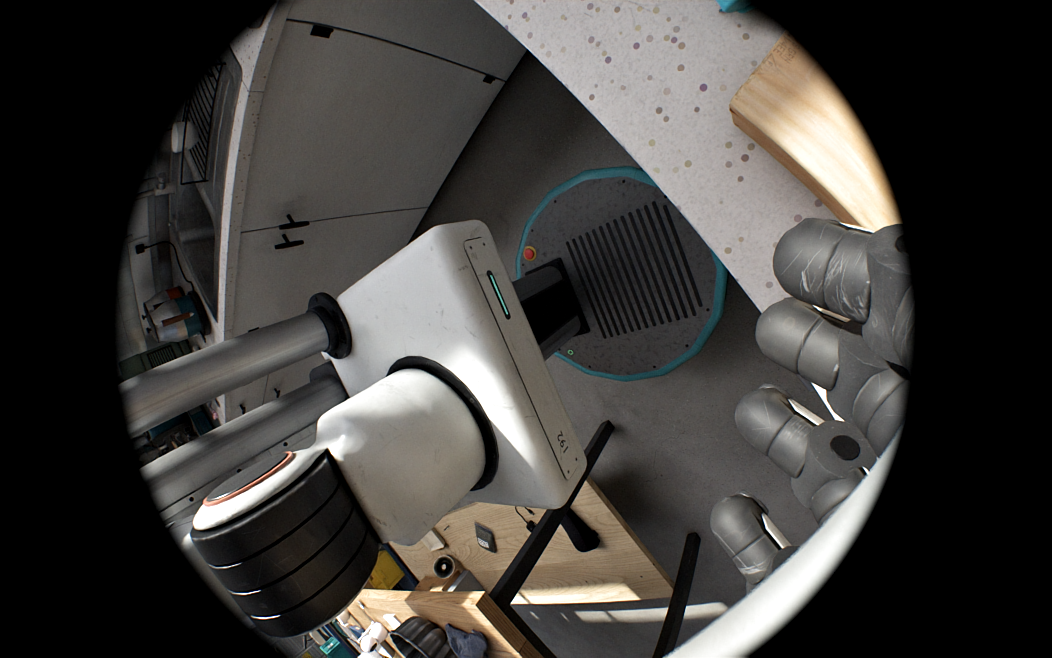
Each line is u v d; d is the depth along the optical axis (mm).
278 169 819
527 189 1320
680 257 873
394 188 1217
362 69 745
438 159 1244
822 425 87
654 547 1566
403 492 289
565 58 288
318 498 233
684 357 953
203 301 1201
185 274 1265
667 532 1497
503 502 370
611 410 1447
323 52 646
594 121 1107
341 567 227
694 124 256
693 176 270
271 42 532
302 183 913
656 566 1235
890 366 63
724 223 269
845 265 59
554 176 1246
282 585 198
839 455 79
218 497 210
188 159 885
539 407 333
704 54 234
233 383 331
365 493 278
